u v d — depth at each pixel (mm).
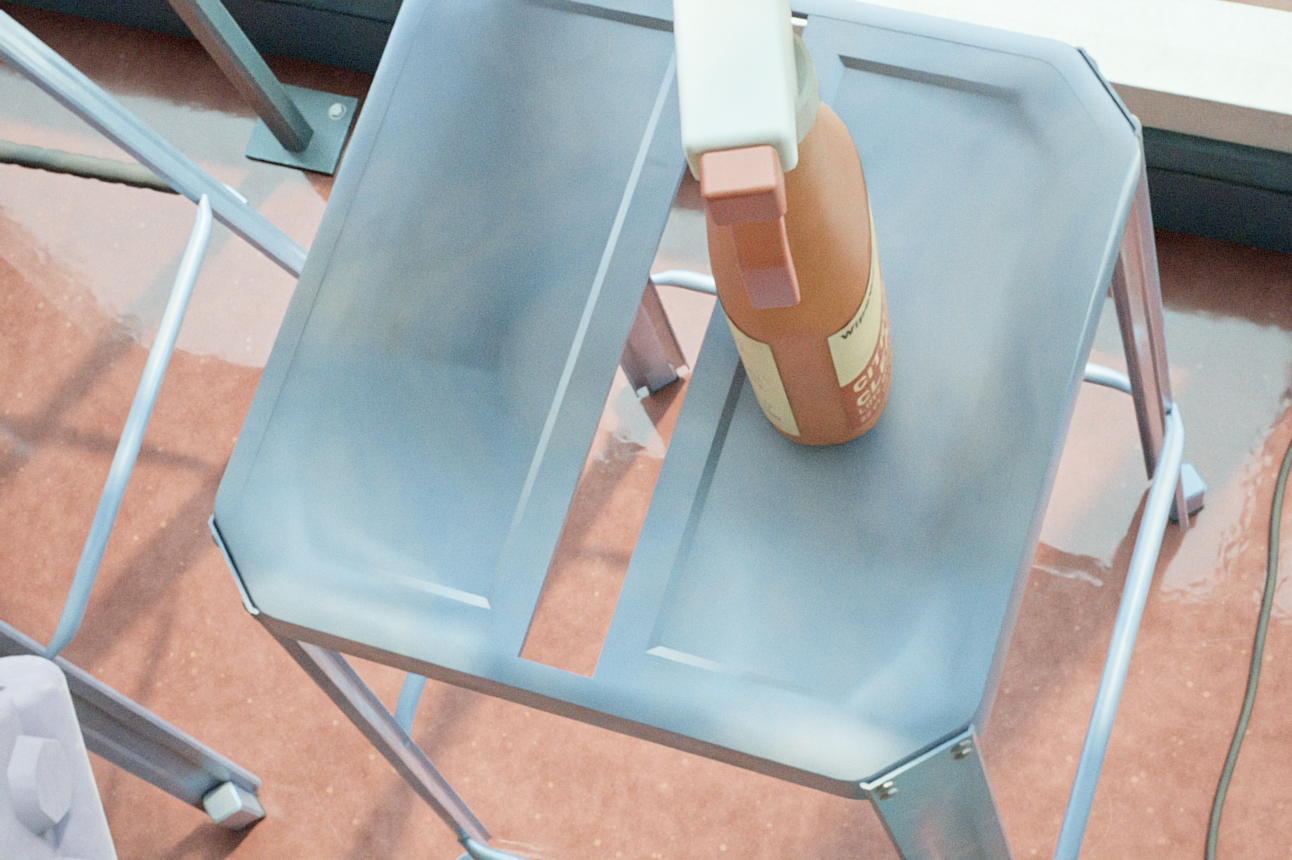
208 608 1636
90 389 1711
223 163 1755
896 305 812
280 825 1574
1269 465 1533
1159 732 1489
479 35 879
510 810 1549
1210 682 1493
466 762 1565
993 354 800
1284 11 1488
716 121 540
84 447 1696
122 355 1716
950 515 783
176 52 1796
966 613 769
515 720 1569
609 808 1537
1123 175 811
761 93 540
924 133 832
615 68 864
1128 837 1470
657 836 1525
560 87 865
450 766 1566
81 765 66
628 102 858
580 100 862
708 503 800
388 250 856
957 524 779
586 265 839
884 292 773
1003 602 768
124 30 1811
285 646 865
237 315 1710
